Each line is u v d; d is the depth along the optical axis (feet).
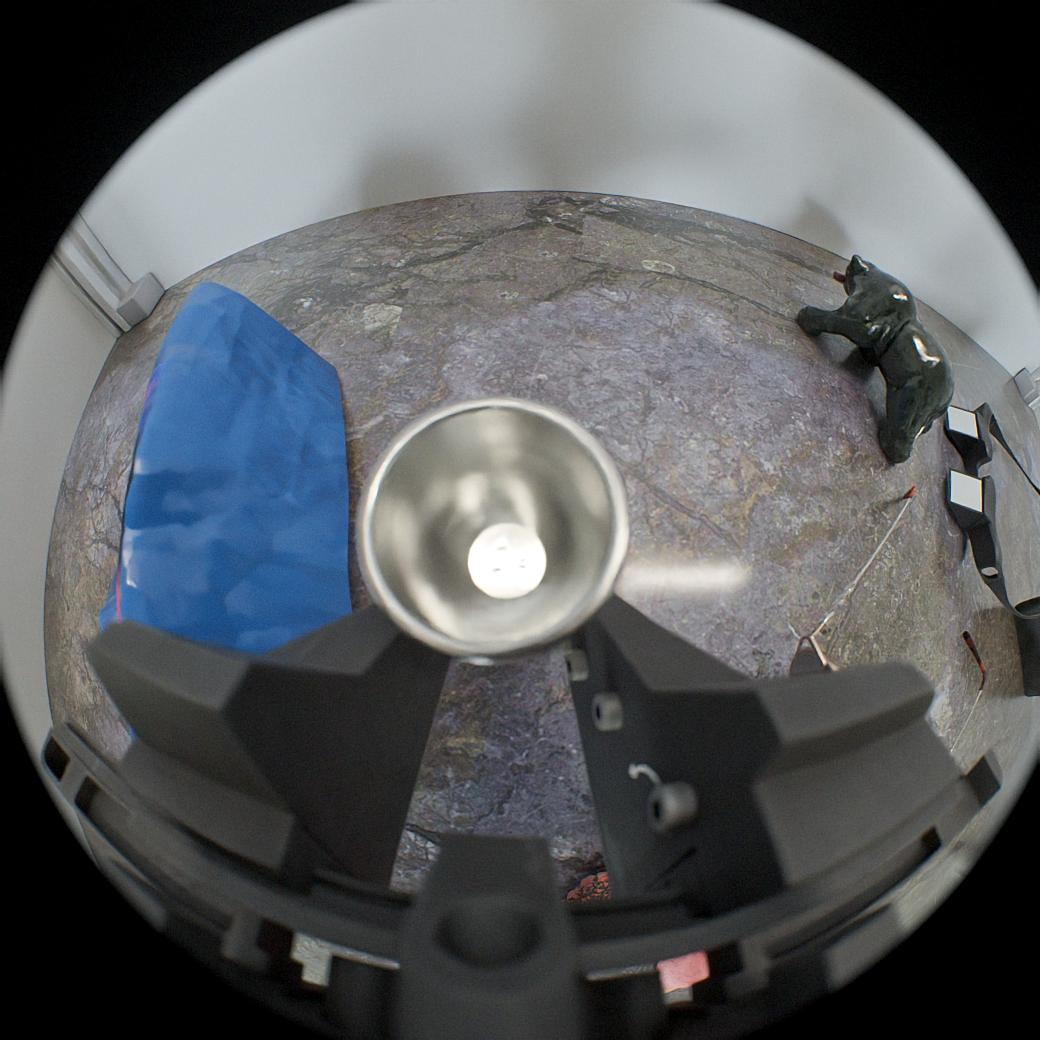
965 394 0.560
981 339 0.614
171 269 0.635
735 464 0.494
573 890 0.335
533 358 0.539
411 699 0.211
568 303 0.569
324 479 0.424
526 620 0.210
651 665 0.174
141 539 0.209
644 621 0.221
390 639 0.182
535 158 0.587
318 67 0.242
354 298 0.589
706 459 0.496
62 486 0.526
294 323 0.581
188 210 0.468
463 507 0.259
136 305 0.595
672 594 0.452
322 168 0.529
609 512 0.180
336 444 0.462
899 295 0.354
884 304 0.382
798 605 0.443
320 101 0.339
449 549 0.261
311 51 0.187
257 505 0.332
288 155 0.457
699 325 0.559
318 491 0.411
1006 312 0.403
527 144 0.549
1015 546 0.444
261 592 0.321
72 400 0.527
